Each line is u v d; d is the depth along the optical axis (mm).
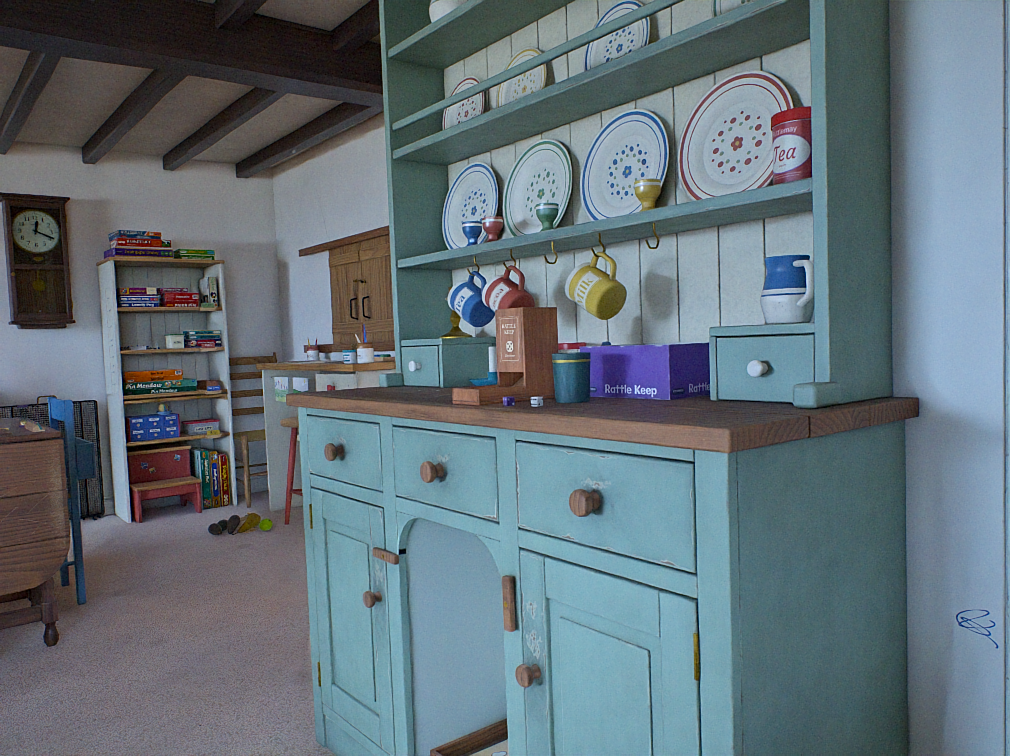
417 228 2088
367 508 1683
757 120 1375
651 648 1076
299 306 5272
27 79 3341
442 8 1869
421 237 2097
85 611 3058
